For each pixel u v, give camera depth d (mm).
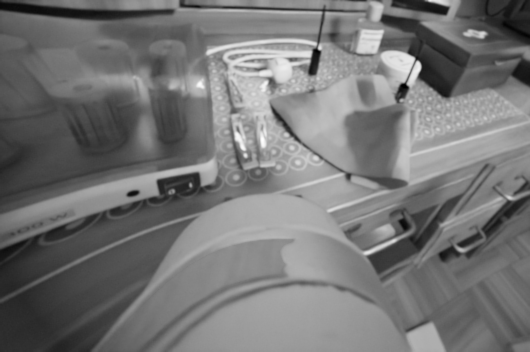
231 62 450
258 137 341
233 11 531
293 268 62
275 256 65
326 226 112
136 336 59
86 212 233
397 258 545
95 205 232
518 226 884
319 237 77
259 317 51
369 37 557
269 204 115
